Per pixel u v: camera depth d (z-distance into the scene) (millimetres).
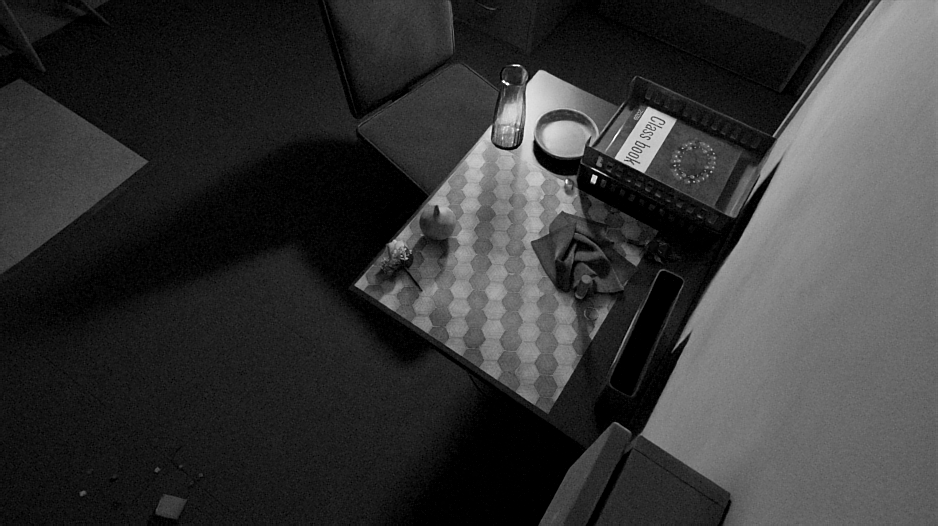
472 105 1834
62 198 2173
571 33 2714
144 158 2276
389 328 1945
